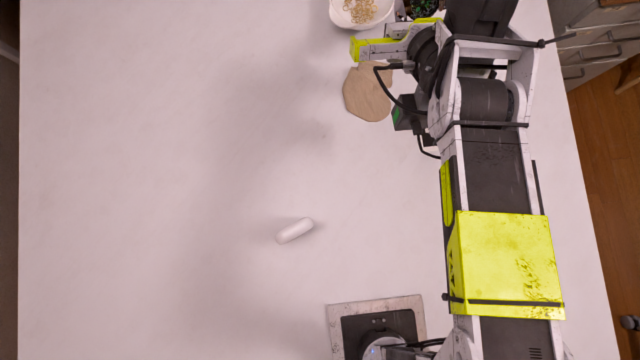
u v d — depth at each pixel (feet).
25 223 2.246
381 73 2.392
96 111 2.349
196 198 2.281
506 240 0.815
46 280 2.201
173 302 2.194
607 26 2.904
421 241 2.263
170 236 2.247
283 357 2.159
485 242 0.812
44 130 2.327
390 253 2.251
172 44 2.418
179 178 2.297
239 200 2.283
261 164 2.316
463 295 0.773
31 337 2.155
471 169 0.889
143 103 2.360
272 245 2.248
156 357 2.150
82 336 2.160
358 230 2.267
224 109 2.362
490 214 0.836
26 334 2.157
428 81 1.137
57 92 2.362
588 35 3.018
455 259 0.825
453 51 0.917
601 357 2.184
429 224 2.278
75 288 2.197
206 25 2.440
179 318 2.181
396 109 1.504
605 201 4.683
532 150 2.353
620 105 4.864
